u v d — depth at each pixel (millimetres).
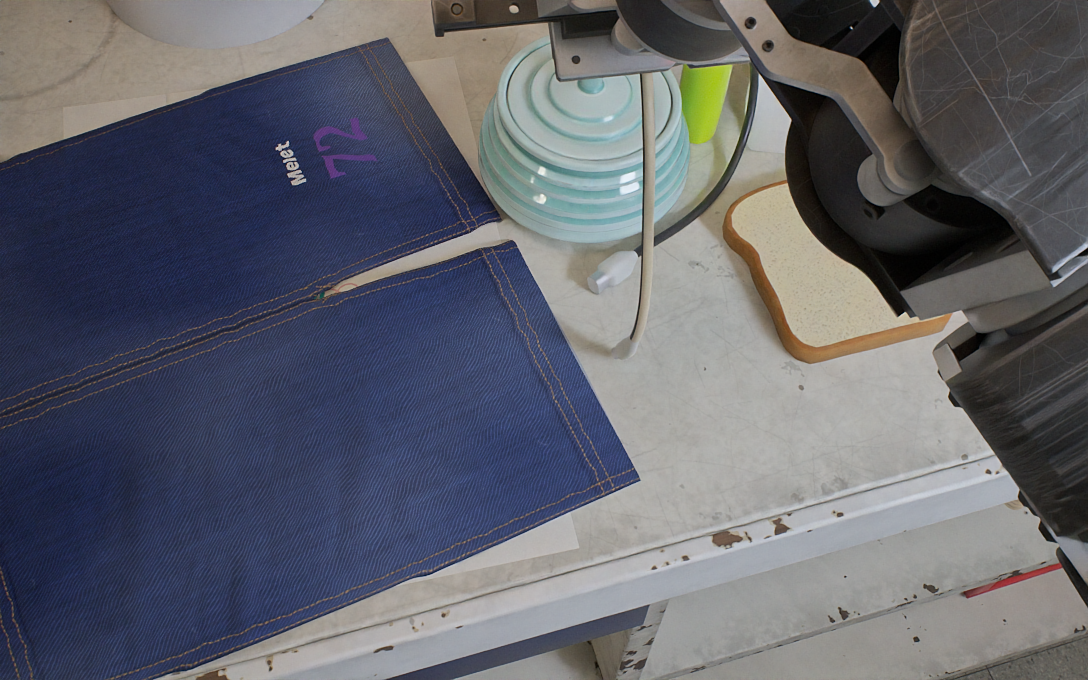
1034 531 982
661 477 592
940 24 252
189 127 694
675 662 906
